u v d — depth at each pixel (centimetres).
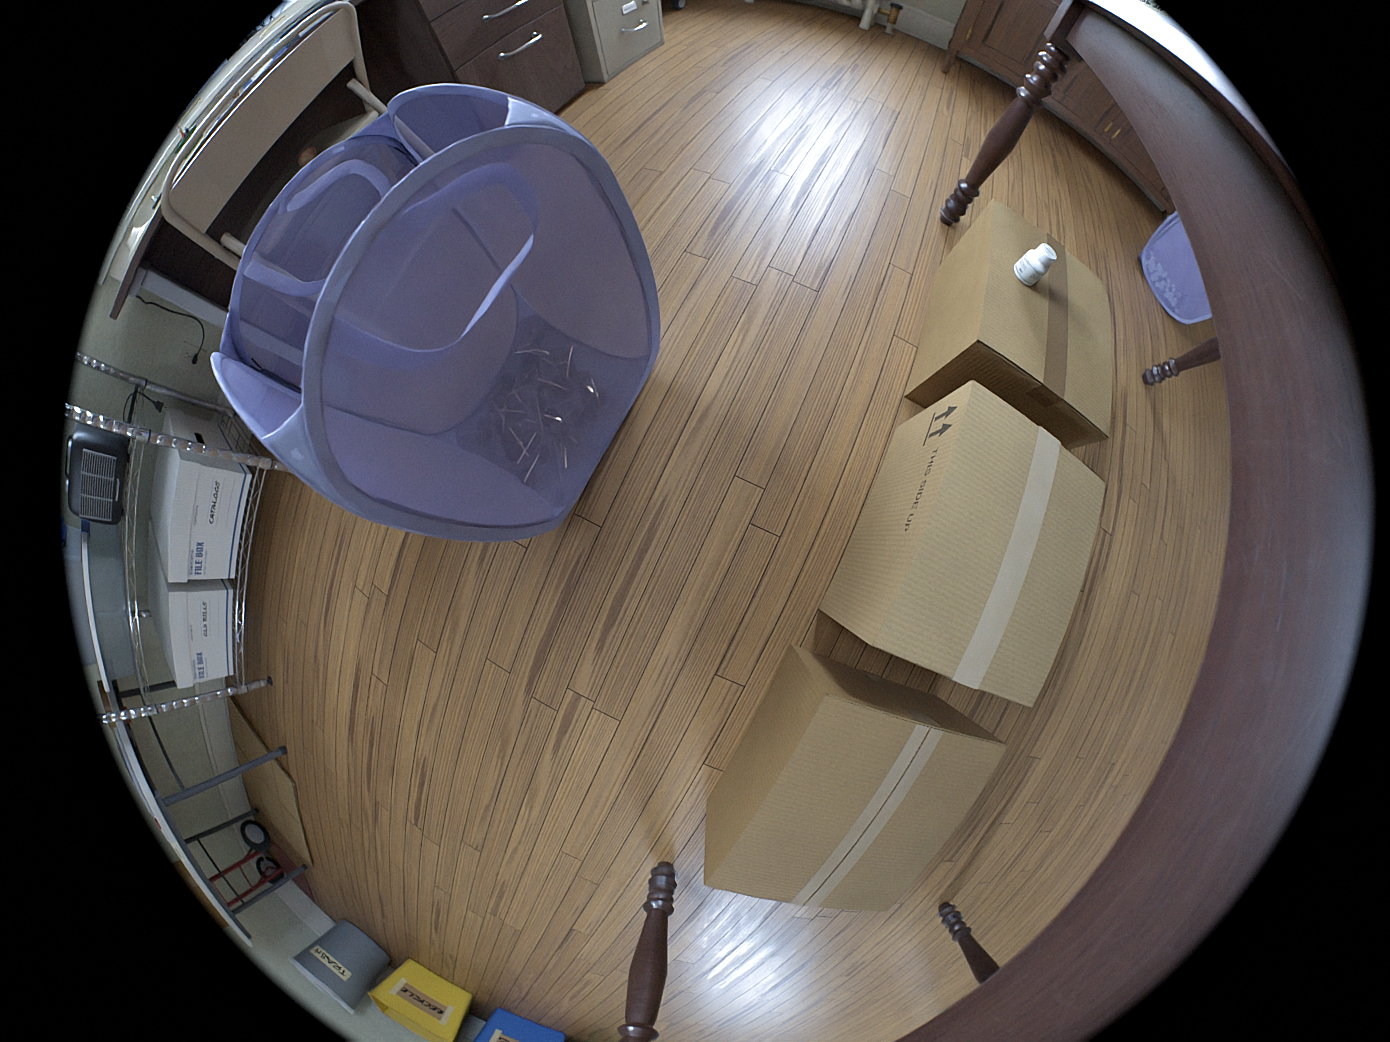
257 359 23.0
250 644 65.0
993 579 43.1
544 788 64.5
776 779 42.9
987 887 60.1
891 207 76.6
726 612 68.2
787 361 72.4
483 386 29.1
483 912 59.0
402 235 15.6
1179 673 65.0
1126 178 86.0
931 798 42.1
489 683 66.6
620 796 64.6
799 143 78.6
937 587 43.0
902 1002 52.7
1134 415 72.5
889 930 59.4
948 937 57.8
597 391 49.8
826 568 69.0
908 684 66.9
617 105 80.6
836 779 42.7
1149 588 68.1
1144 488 70.6
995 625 42.4
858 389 72.0
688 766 65.4
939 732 43.1
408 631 67.2
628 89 81.6
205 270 26.1
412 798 62.9
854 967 57.5
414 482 26.2
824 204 76.3
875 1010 52.6
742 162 77.5
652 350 61.8
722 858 41.8
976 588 43.0
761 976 57.6
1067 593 42.8
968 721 52.1
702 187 76.6
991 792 63.9
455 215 17.9
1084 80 45.6
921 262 75.0
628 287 41.4
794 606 68.4
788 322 73.1
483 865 61.4
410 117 19.3
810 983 56.7
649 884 56.2
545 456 45.1
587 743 65.7
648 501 69.9
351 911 52.6
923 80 85.0
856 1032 49.7
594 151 23.2
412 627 67.3
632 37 72.2
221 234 25.7
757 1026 52.8
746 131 78.9
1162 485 70.8
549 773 64.9
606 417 59.6
